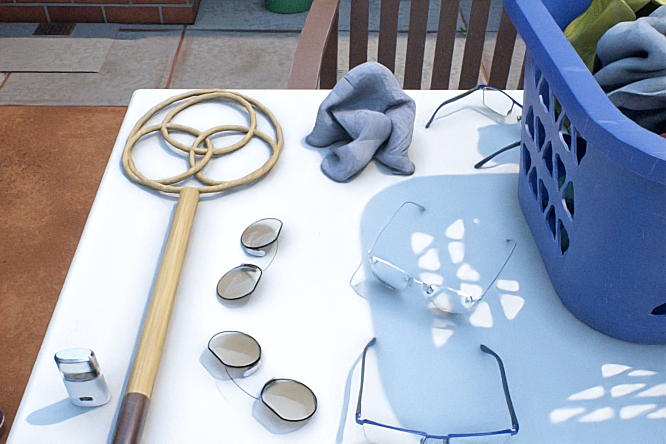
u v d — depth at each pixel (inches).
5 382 58.40
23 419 24.14
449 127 38.72
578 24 30.85
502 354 26.77
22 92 93.27
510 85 97.65
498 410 24.86
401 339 27.21
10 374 59.02
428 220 32.66
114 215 32.42
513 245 31.48
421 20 58.76
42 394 24.93
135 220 32.18
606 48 27.57
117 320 27.61
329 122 36.07
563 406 25.05
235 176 34.88
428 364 26.33
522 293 29.23
